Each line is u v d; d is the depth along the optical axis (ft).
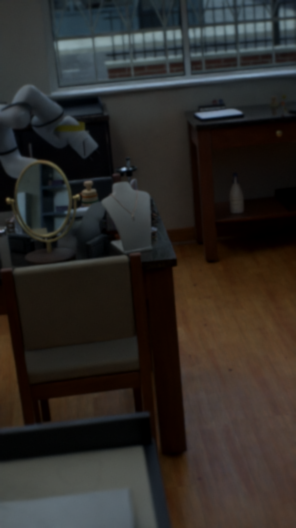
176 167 17.394
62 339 9.082
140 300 9.023
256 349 12.972
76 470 4.846
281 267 16.117
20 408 11.848
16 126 10.124
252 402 11.490
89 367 9.327
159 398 10.130
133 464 4.858
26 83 16.585
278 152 17.493
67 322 9.011
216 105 16.745
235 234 17.912
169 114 17.038
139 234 9.782
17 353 9.060
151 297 9.714
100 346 9.716
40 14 16.200
